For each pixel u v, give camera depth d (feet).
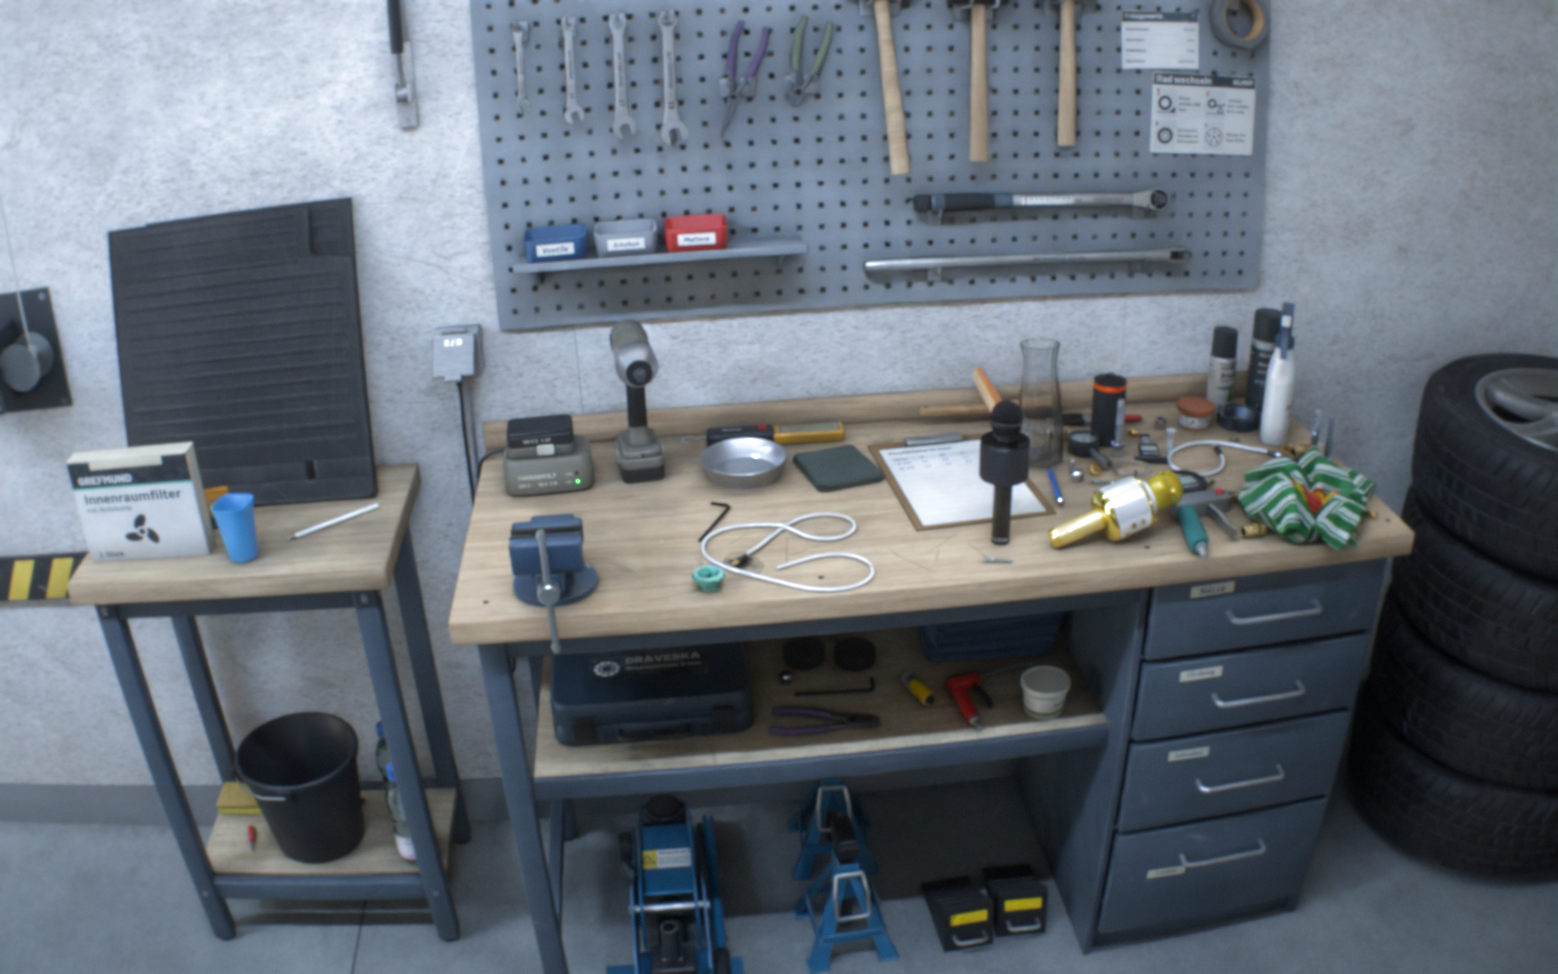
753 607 6.000
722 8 6.745
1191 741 6.716
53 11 6.270
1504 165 7.499
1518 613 6.663
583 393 7.614
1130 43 6.956
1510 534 6.563
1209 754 6.775
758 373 7.666
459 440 7.661
